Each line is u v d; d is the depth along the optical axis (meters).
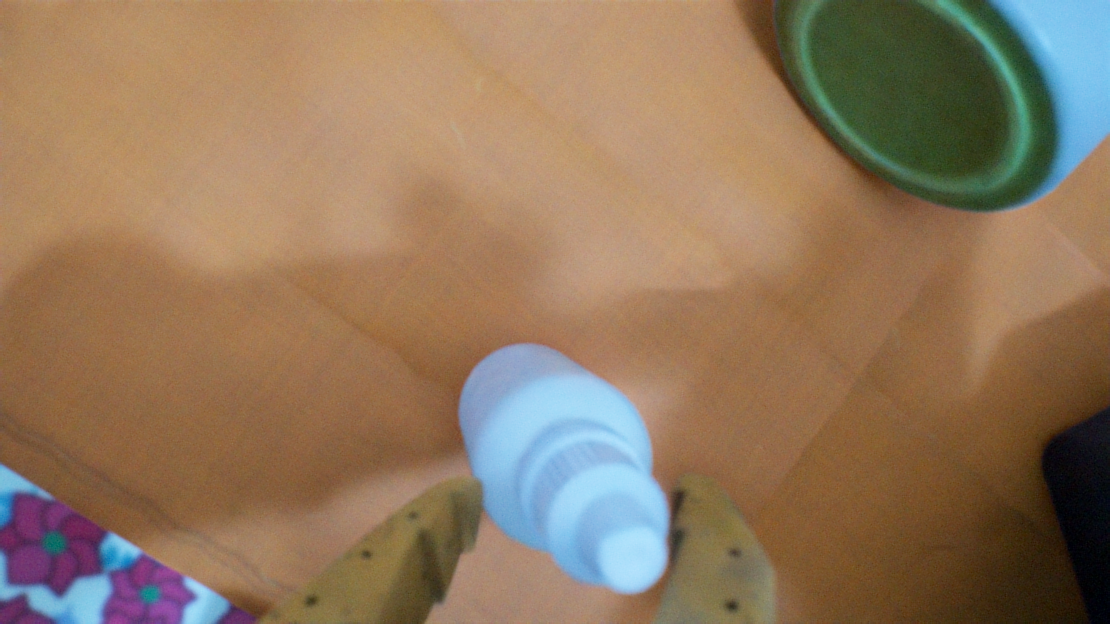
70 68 0.161
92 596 0.170
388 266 0.176
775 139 0.192
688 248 0.190
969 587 0.212
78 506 0.167
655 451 0.192
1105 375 0.216
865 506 0.204
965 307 0.206
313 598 0.092
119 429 0.168
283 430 0.175
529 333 0.184
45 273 0.163
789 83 0.192
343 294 0.175
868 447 0.203
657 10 0.184
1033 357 0.211
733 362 0.194
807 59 0.174
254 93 0.168
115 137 0.163
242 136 0.169
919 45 0.144
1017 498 0.213
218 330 0.170
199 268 0.169
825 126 0.190
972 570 0.212
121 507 0.169
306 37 0.170
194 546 0.173
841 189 0.196
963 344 0.206
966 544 0.211
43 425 0.165
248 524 0.174
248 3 0.167
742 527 0.100
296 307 0.173
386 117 0.174
